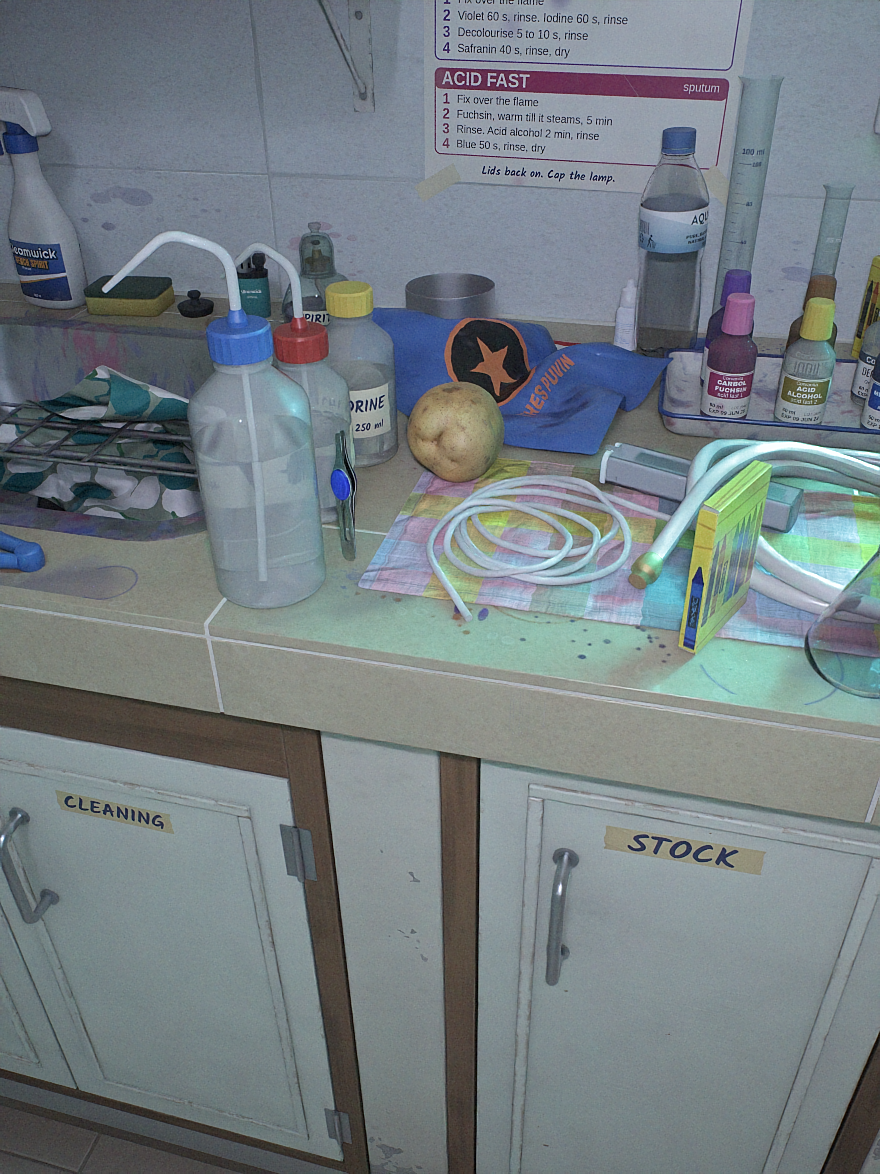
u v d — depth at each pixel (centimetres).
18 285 118.9
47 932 96.0
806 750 54.4
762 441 75.5
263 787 75.7
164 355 103.8
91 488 94.3
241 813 77.6
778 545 66.9
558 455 79.0
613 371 89.5
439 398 71.8
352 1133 103.5
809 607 59.7
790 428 78.3
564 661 57.2
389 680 59.4
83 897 91.1
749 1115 83.5
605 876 71.5
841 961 69.6
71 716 77.0
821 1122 81.5
